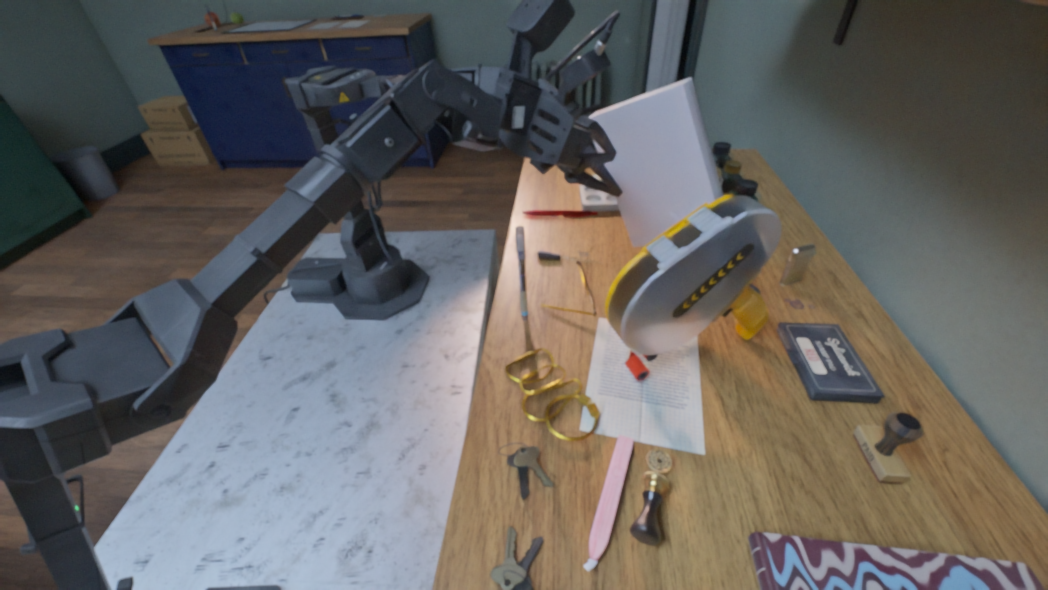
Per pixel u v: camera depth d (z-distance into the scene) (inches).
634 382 20.35
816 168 31.40
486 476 17.27
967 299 19.33
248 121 120.90
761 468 16.92
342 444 27.20
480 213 104.21
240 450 27.27
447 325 34.90
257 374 32.01
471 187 114.97
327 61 108.90
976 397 18.80
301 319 36.40
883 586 13.15
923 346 21.65
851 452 17.22
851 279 25.13
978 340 18.77
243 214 110.24
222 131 123.59
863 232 26.24
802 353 20.39
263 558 22.40
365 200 112.61
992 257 18.24
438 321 35.32
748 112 43.66
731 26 48.91
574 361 21.55
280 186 121.77
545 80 22.95
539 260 28.19
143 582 21.85
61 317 82.58
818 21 31.60
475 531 15.72
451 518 16.11
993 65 18.40
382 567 21.79
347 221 33.59
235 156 128.30
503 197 109.76
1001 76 18.05
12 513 53.76
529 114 16.65
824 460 17.03
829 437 17.76
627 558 14.79
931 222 21.35
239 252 12.53
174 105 127.46
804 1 33.58
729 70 49.20
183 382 10.75
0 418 8.89
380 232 36.37
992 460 16.68
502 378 20.98
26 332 79.78
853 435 17.68
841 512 15.54
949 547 14.53
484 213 104.10
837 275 25.47
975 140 19.14
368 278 35.19
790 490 16.23
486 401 20.01
